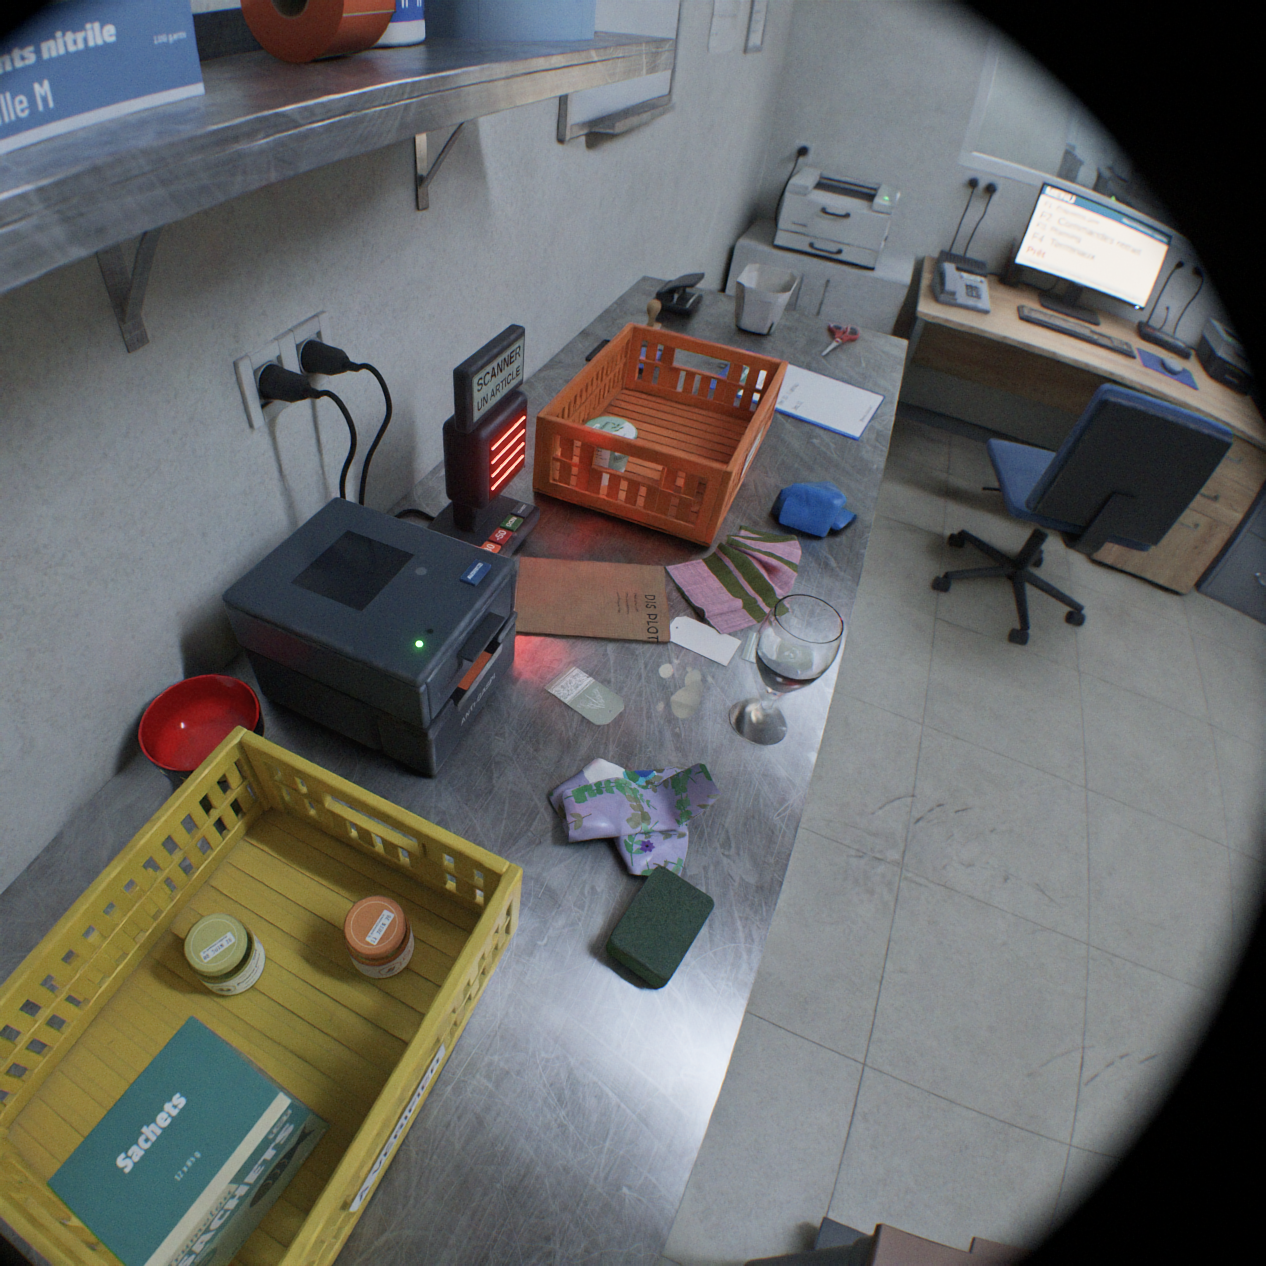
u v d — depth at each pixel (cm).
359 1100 54.5
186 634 78.8
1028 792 178.9
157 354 61.5
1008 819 173.3
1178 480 160.7
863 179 252.3
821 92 242.2
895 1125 126.5
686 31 143.5
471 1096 55.8
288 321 74.9
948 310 221.5
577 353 146.9
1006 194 234.4
